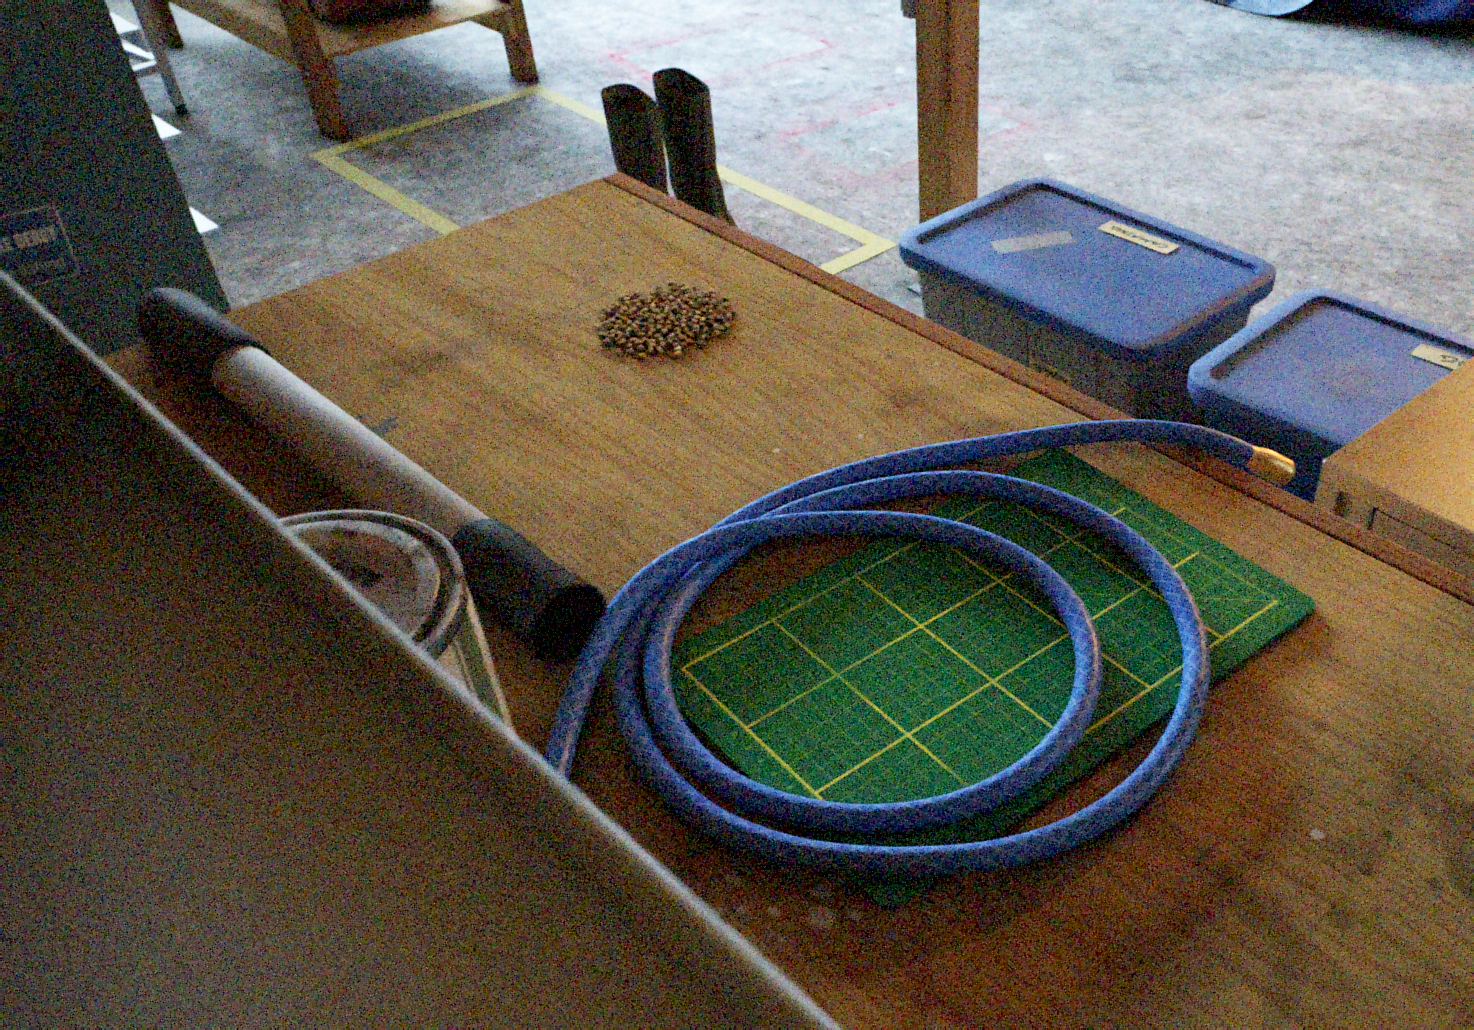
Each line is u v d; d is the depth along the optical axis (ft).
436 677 0.522
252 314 2.787
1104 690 1.938
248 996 0.468
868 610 2.069
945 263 7.351
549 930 0.488
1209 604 2.081
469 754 0.539
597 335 2.725
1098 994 1.575
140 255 4.423
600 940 0.485
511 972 0.475
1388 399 6.370
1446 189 10.275
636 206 3.181
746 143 10.915
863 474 2.316
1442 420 2.773
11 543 0.658
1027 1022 1.547
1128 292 7.161
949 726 1.883
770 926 1.646
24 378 0.773
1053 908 1.667
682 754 1.806
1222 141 10.966
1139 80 12.000
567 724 1.849
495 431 2.462
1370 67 12.260
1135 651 2.000
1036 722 1.889
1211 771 1.838
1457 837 1.753
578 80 11.972
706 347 2.690
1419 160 10.686
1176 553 2.176
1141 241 7.599
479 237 3.056
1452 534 2.523
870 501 2.280
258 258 9.375
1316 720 1.912
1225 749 1.869
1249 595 2.097
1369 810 1.787
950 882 1.696
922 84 8.152
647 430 2.465
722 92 11.760
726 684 1.945
